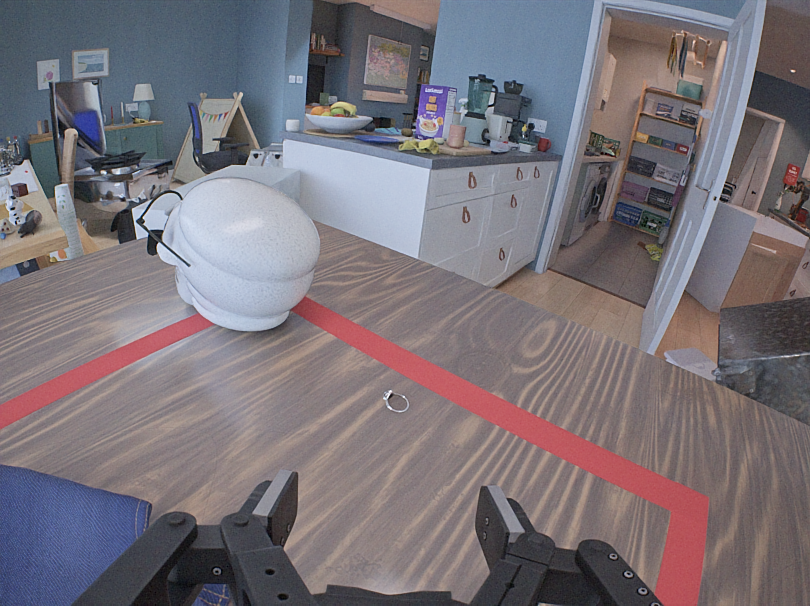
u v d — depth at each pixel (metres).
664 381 0.384
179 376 0.305
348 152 1.569
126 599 0.058
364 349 0.377
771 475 0.264
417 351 0.385
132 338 0.336
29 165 1.783
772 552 0.195
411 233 1.517
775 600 0.161
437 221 1.554
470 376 0.360
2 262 0.739
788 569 0.180
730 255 2.618
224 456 0.245
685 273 1.587
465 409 0.321
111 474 0.209
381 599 0.078
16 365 0.266
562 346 0.425
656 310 2.070
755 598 0.166
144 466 0.222
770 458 0.283
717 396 0.367
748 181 4.736
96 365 0.293
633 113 4.608
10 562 0.126
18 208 0.897
